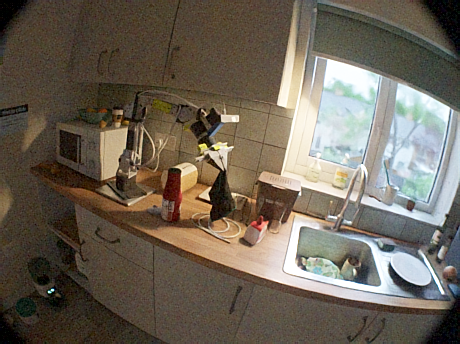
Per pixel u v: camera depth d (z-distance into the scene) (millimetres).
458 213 852
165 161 1423
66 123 1134
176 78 936
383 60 914
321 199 1162
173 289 889
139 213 941
